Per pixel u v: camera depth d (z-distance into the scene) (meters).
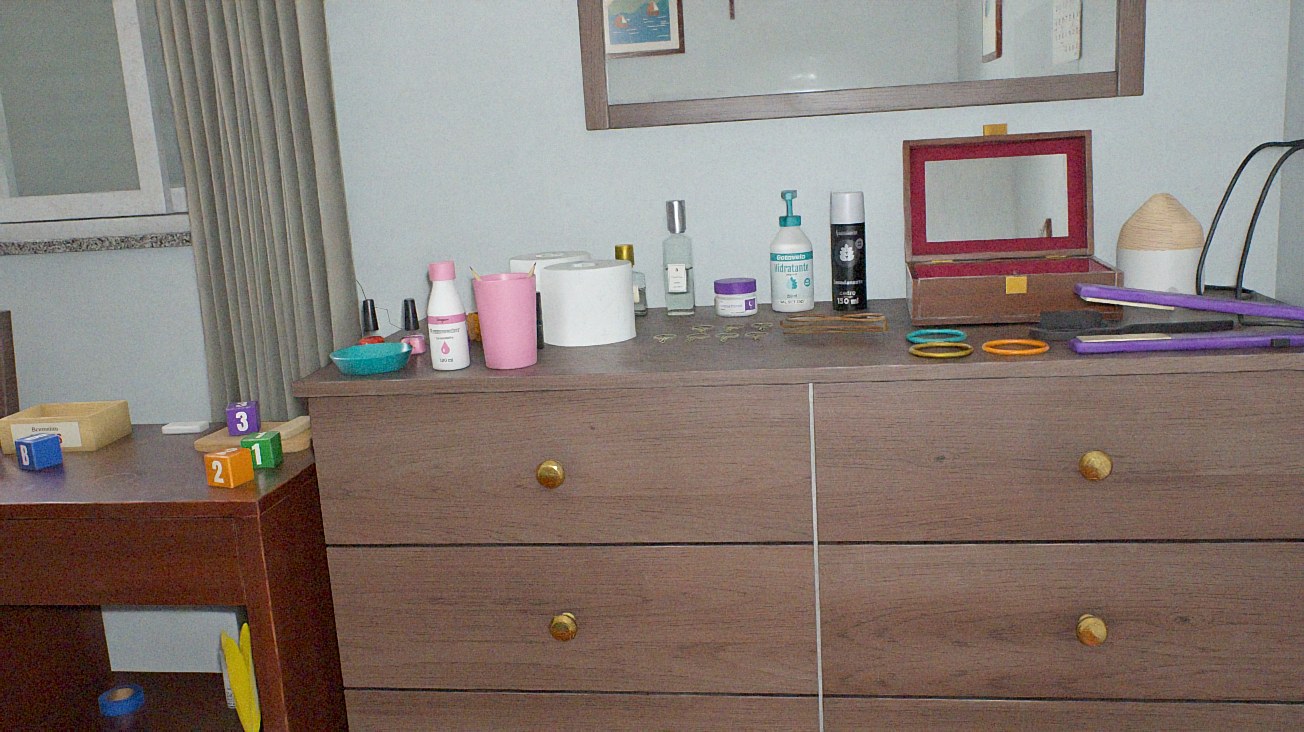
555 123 1.675
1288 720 1.231
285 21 1.614
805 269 1.574
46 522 1.354
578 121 1.670
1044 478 1.214
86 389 1.881
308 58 1.625
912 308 1.404
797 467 1.251
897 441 1.228
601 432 1.275
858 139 1.617
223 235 1.684
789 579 1.280
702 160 1.656
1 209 1.859
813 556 1.270
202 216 1.697
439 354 1.314
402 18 1.675
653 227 1.687
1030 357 1.196
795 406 1.236
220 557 1.329
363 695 1.391
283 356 1.708
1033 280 1.370
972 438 1.216
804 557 1.271
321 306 1.707
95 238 1.796
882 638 1.278
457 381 1.276
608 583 1.313
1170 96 1.546
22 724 1.618
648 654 1.324
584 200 1.693
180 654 1.964
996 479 1.221
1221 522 1.196
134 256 1.818
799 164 1.637
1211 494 1.192
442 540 1.332
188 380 1.850
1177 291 1.463
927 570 1.254
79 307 1.851
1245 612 1.213
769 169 1.644
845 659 1.290
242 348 1.726
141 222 1.818
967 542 1.246
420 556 1.340
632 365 1.284
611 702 1.344
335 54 1.701
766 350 1.323
